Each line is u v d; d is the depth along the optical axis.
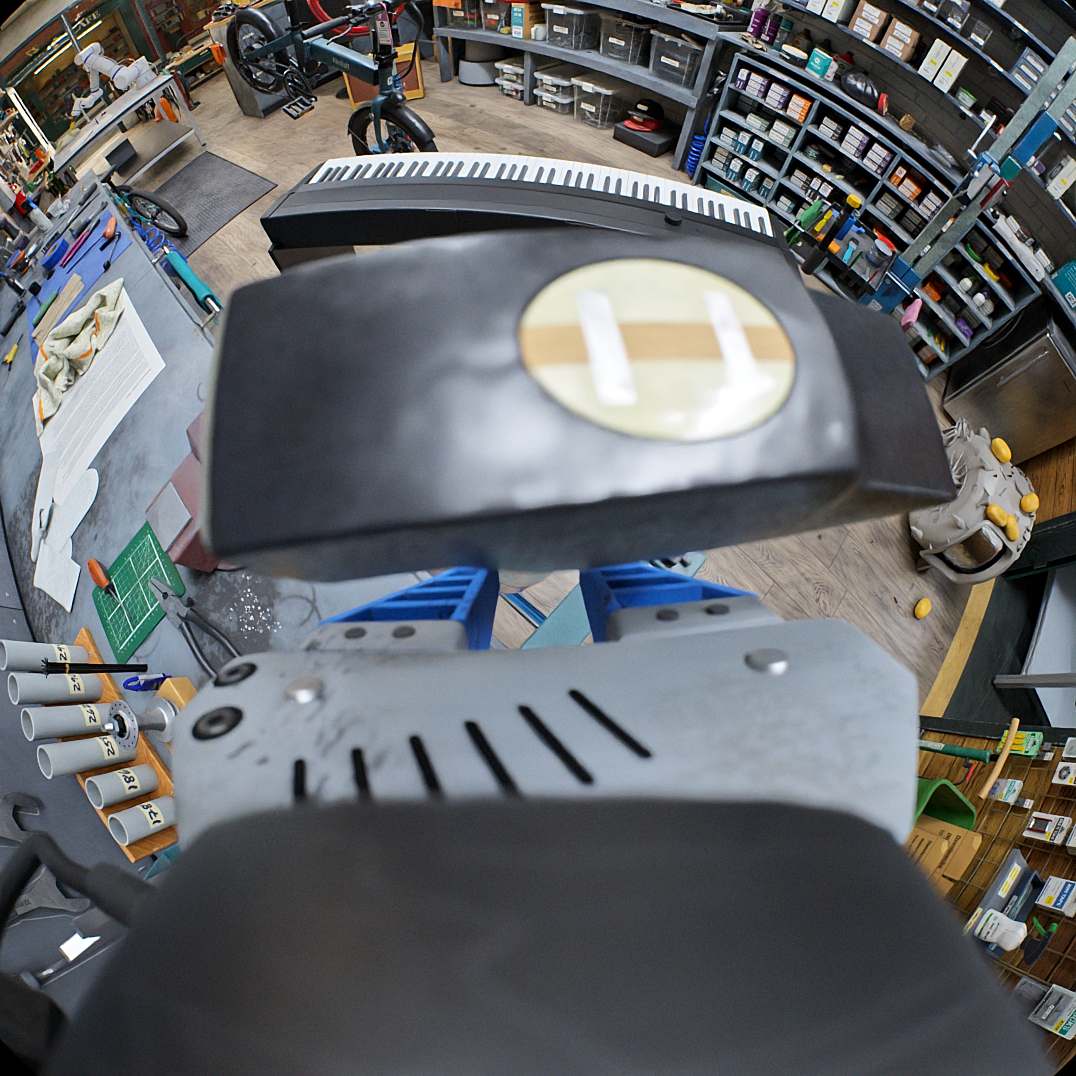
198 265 1.672
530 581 0.191
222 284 1.635
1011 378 1.122
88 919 0.052
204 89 2.466
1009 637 1.403
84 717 0.330
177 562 0.378
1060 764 0.500
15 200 0.761
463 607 0.094
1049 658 1.149
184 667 0.430
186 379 0.514
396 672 0.059
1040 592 1.463
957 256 1.159
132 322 0.540
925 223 1.131
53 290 0.575
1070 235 0.625
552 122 1.970
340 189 0.829
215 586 0.454
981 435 1.127
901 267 1.031
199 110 2.269
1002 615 1.426
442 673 0.059
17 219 0.846
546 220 0.800
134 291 0.558
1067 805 0.437
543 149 1.886
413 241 0.895
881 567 1.449
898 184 1.083
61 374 0.502
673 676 0.054
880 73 0.803
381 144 1.191
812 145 1.218
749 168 1.644
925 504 0.053
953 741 1.042
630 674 0.056
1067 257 0.710
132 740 0.295
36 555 0.433
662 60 1.322
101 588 0.438
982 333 1.219
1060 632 1.178
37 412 0.493
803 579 1.427
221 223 1.743
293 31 0.730
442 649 0.075
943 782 0.714
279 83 1.030
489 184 0.844
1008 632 1.408
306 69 0.923
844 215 0.848
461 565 0.051
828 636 0.059
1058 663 1.144
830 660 0.052
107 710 0.378
